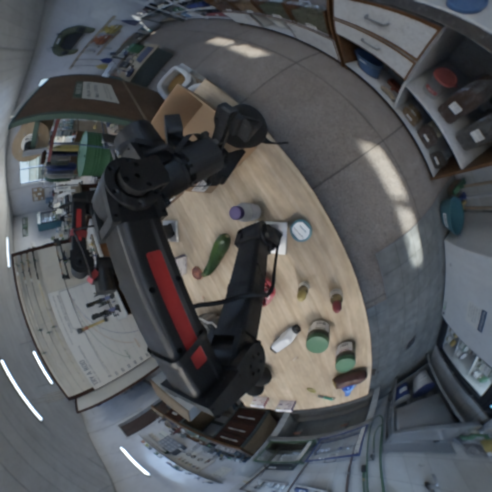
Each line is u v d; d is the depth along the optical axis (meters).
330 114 0.759
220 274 0.604
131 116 0.660
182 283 0.156
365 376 0.253
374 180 0.710
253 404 0.567
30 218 4.853
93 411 2.908
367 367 0.285
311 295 0.415
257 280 0.265
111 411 3.034
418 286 0.489
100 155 1.503
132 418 2.700
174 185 0.199
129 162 0.134
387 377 0.528
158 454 1.187
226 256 0.572
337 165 0.864
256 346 0.185
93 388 1.185
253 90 1.042
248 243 0.330
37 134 0.344
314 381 0.425
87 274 0.422
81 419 2.041
